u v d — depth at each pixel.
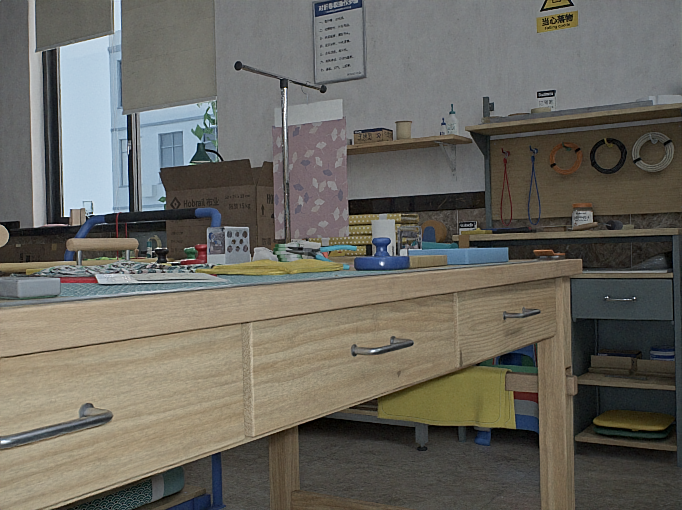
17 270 1.492
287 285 0.854
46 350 0.597
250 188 3.798
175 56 4.864
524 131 3.605
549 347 1.746
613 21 3.456
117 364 0.679
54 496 0.623
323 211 2.041
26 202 5.596
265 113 4.467
